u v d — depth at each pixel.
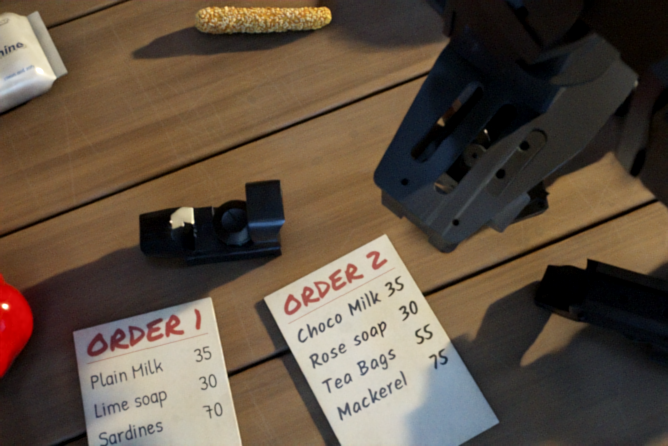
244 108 0.511
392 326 0.454
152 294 0.470
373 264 0.468
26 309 0.428
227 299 0.467
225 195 0.490
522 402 0.439
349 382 0.444
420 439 0.432
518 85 0.284
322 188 0.489
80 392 0.451
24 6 0.546
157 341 0.457
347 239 0.476
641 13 0.180
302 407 0.443
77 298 0.471
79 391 0.452
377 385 0.443
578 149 0.288
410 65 0.516
